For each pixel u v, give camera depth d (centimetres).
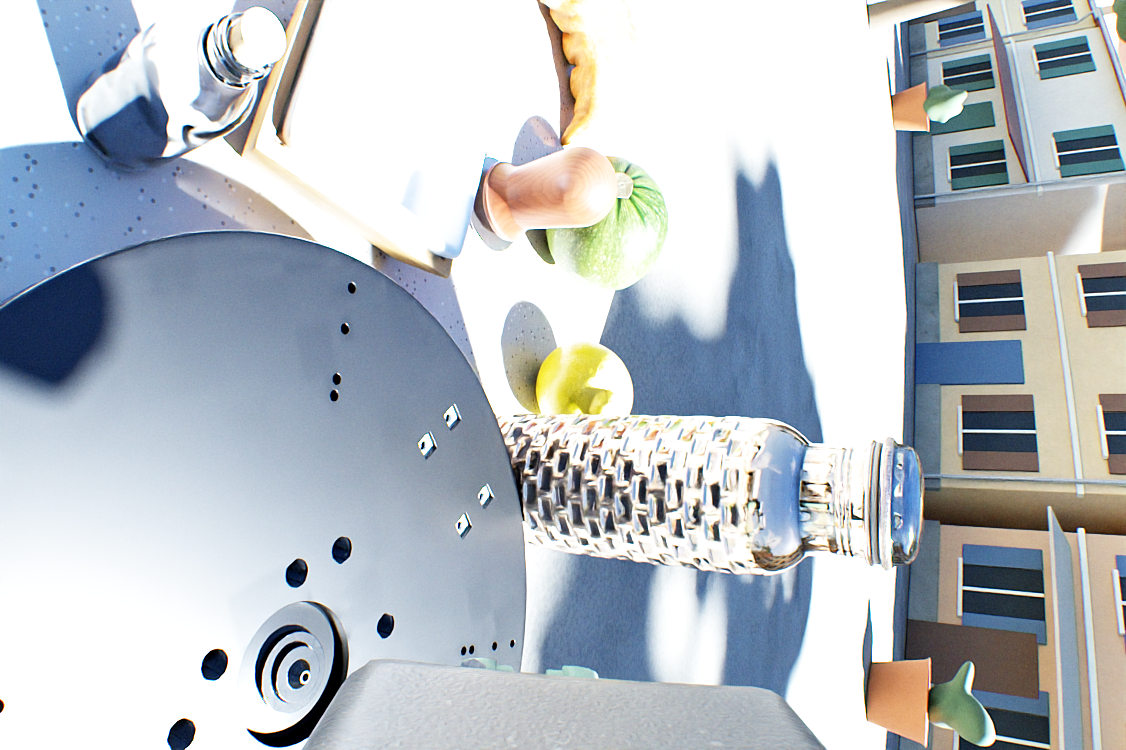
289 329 22.9
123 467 17.8
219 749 19.9
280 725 22.5
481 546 31.9
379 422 26.5
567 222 38.6
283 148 26.0
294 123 25.2
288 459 22.8
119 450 17.7
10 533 15.3
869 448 27.8
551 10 49.2
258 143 25.0
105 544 17.3
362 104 31.5
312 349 23.8
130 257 18.1
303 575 23.3
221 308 20.6
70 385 16.6
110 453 17.5
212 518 20.2
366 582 25.6
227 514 20.6
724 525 29.0
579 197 37.0
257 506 21.6
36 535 15.8
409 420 28.0
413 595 27.8
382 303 26.8
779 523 28.1
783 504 28.1
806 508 28.0
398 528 27.3
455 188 34.7
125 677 17.5
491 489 32.7
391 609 26.7
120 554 17.6
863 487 26.7
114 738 17.1
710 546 29.6
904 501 25.8
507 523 33.7
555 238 46.1
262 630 22.1
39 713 15.6
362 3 28.5
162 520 18.8
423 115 34.6
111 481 17.5
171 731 19.7
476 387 31.9
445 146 35.5
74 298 16.8
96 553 17.1
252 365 21.6
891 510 26.0
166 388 19.0
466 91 34.3
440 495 29.5
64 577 16.3
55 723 15.9
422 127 35.1
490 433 32.7
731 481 29.0
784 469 28.5
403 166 33.6
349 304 25.3
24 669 15.3
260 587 21.6
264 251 22.1
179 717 18.8
